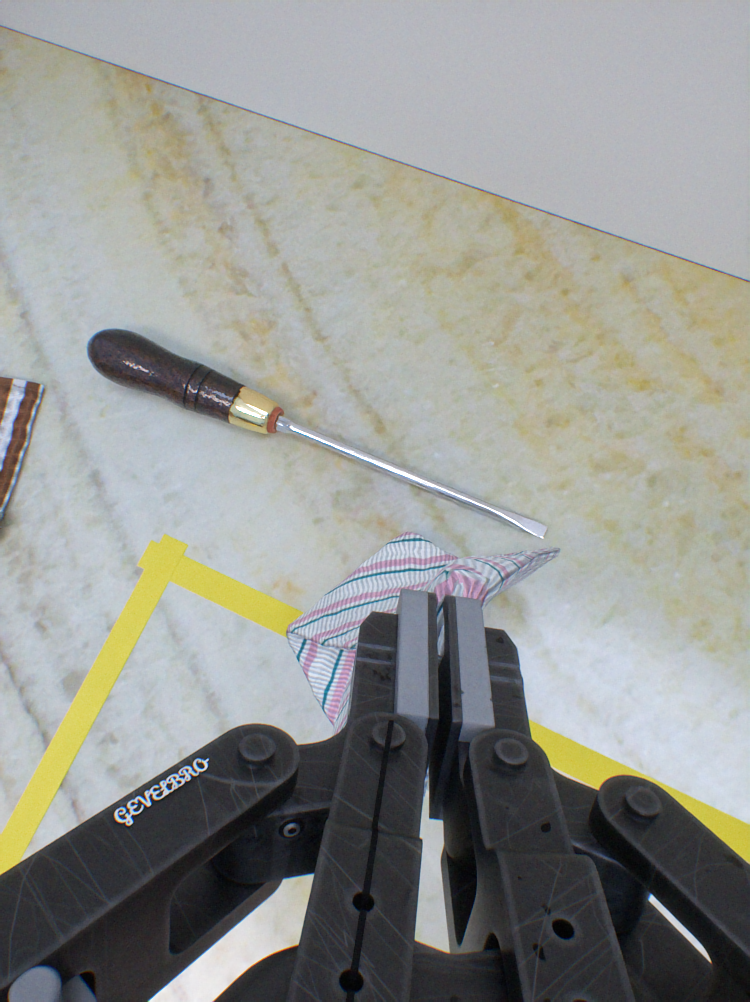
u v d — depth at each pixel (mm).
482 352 444
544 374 437
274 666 409
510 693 141
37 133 516
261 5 414
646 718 384
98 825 101
